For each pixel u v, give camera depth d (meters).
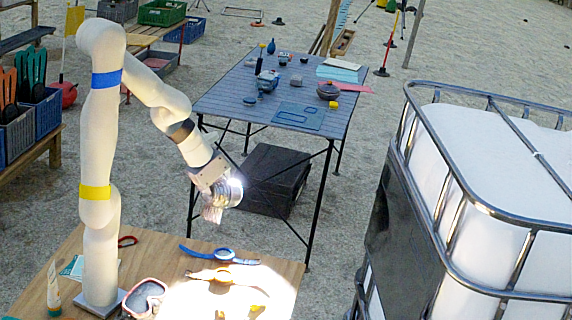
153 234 1.931
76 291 1.639
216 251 1.896
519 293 1.723
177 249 1.898
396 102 5.694
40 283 1.625
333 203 3.893
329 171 4.223
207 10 7.341
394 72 6.502
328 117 2.959
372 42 7.412
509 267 1.701
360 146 4.681
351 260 3.444
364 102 5.499
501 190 1.762
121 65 1.234
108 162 1.350
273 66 3.441
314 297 3.117
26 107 2.998
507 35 10.137
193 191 3.025
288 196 3.514
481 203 1.585
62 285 1.643
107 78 1.218
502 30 10.442
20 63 2.979
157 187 3.596
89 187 1.365
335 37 4.657
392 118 5.322
